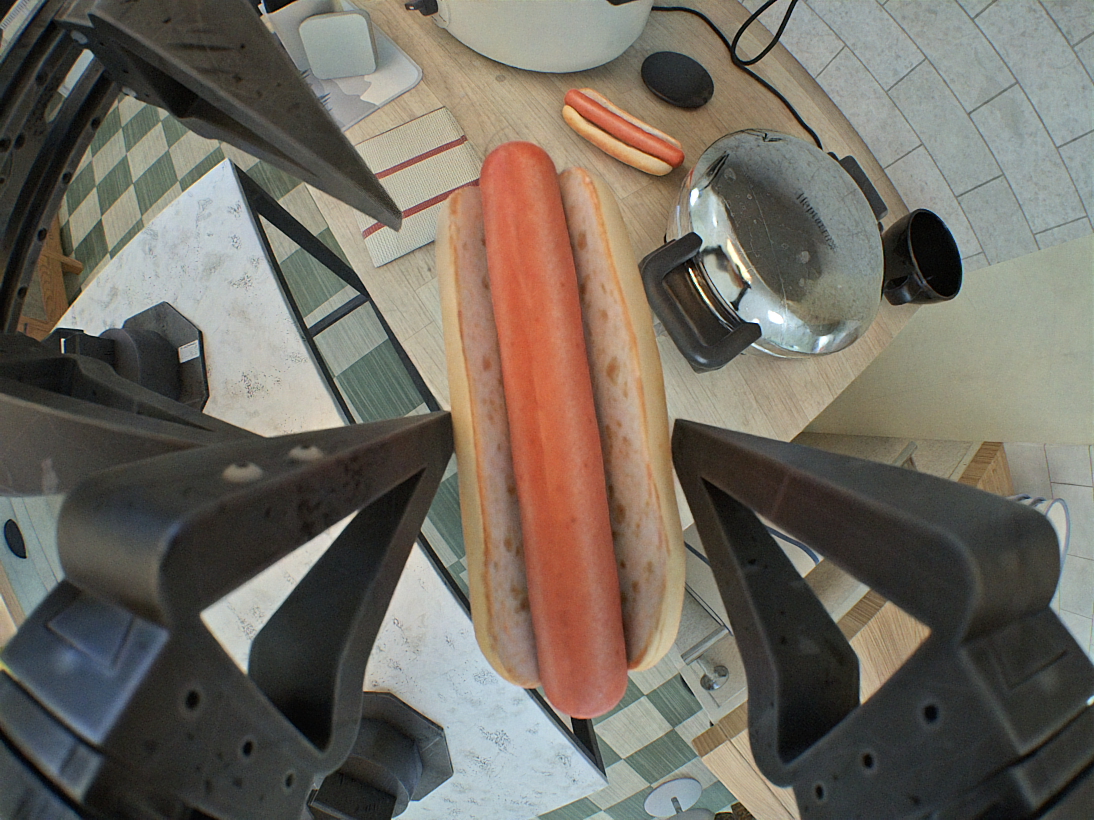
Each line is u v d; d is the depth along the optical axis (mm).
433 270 363
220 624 421
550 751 447
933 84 269
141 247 428
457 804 434
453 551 1249
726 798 1281
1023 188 241
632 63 386
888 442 668
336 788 322
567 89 379
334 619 57
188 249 435
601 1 265
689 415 375
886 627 392
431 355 361
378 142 358
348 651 54
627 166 380
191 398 422
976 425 464
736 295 288
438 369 361
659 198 381
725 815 1030
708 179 286
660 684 1279
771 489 57
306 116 58
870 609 404
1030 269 283
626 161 361
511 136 373
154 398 70
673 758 1272
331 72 349
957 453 492
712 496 79
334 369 1242
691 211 293
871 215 288
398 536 72
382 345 1255
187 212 435
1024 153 218
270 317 442
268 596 430
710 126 389
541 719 448
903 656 394
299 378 443
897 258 342
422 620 443
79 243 1159
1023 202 250
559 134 376
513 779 441
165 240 432
